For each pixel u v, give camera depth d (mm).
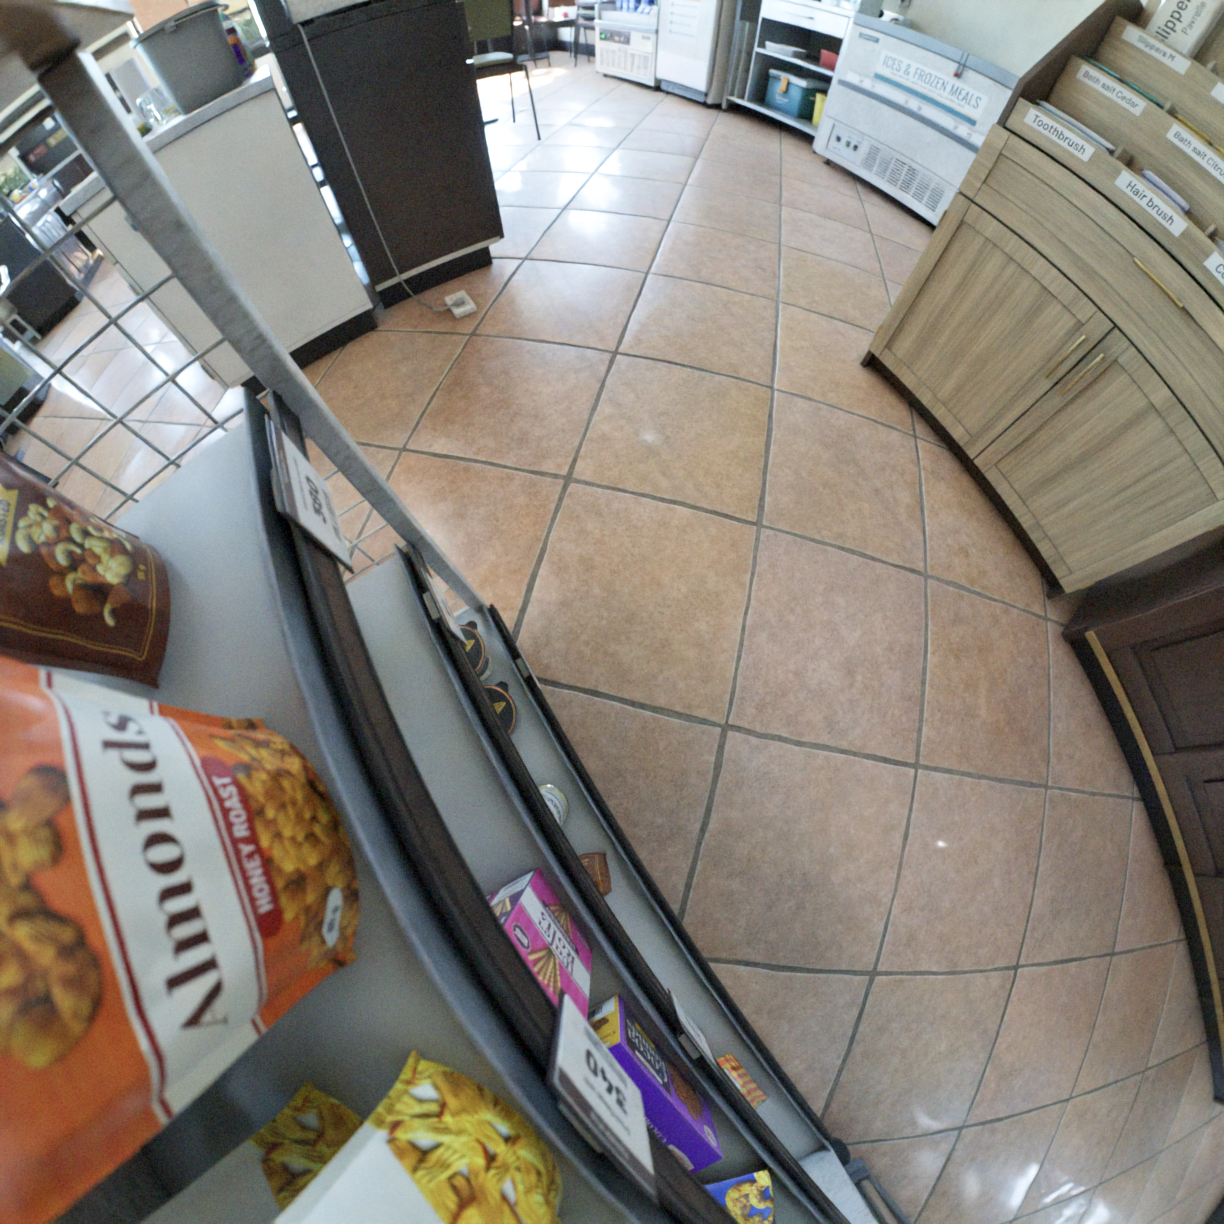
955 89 889
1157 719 601
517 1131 108
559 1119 110
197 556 196
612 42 1997
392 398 1048
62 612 116
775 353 1108
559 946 281
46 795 53
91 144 60
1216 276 240
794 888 700
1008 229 523
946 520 945
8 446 1151
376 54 517
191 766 102
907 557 910
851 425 1028
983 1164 416
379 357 1105
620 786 764
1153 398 441
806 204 1473
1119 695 689
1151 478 510
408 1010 133
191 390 1118
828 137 1539
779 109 1768
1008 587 890
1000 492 885
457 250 1129
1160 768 603
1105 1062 458
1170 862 610
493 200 1034
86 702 79
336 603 196
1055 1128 413
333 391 1067
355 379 1079
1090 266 428
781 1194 235
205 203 552
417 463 978
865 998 620
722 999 538
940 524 941
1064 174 362
